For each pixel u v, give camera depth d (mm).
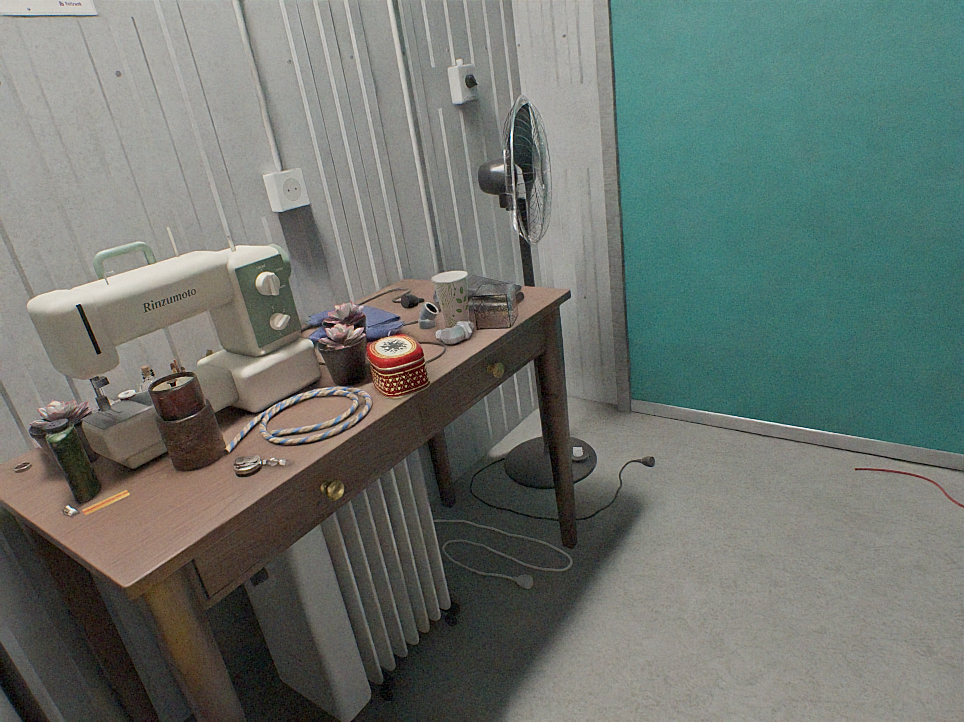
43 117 1064
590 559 1725
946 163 1565
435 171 1879
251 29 1354
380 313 1476
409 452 1154
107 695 1280
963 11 1437
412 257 1855
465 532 1911
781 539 1689
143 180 1213
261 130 1404
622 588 1612
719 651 1400
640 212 2083
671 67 1846
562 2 1989
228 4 1306
